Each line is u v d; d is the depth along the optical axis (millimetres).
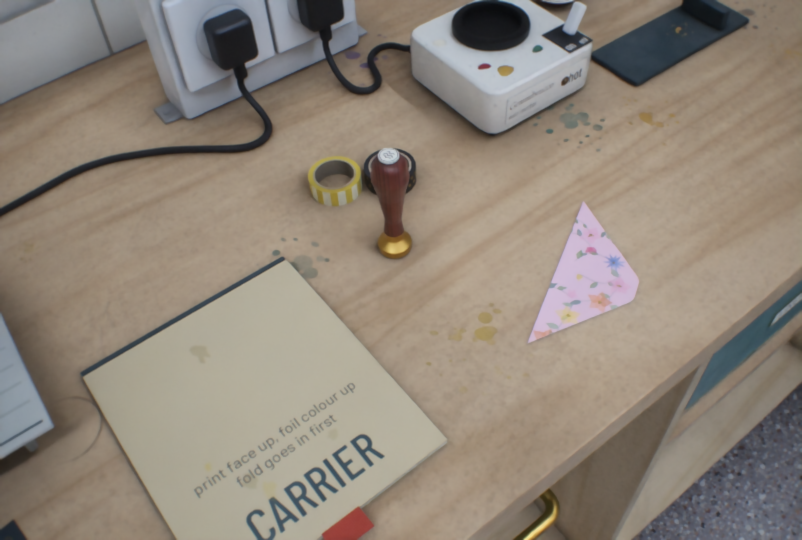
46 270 553
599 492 1004
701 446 1279
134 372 488
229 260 553
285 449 450
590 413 464
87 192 604
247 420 463
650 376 479
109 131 652
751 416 1311
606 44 701
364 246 558
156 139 643
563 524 1169
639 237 555
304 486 435
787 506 1320
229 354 495
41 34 666
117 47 723
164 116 658
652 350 492
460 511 427
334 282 537
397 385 475
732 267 534
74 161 629
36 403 437
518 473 441
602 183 592
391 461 443
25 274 551
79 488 442
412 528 422
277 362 490
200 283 540
